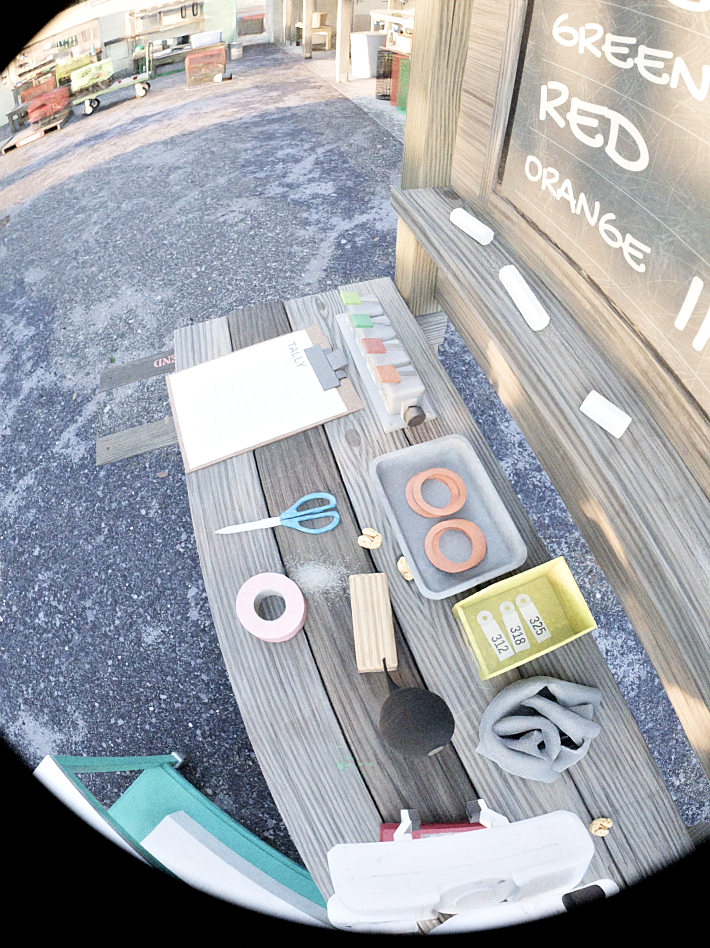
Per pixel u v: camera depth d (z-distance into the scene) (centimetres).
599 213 45.4
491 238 65.3
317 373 82.5
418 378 76.5
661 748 105.1
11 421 161.9
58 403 171.3
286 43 783.3
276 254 243.9
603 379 50.7
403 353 79.6
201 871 55.8
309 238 255.2
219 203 281.7
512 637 57.0
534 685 50.3
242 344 87.1
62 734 89.8
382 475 71.0
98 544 136.0
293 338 88.1
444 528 65.4
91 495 147.2
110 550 135.5
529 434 76.1
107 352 192.1
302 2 791.8
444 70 59.6
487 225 69.5
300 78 537.2
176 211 275.7
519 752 44.1
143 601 126.7
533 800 42.5
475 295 57.5
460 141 69.4
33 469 149.4
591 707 48.7
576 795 42.5
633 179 39.0
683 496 41.6
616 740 47.4
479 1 49.2
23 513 136.7
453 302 90.6
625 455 44.4
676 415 42.1
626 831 37.8
